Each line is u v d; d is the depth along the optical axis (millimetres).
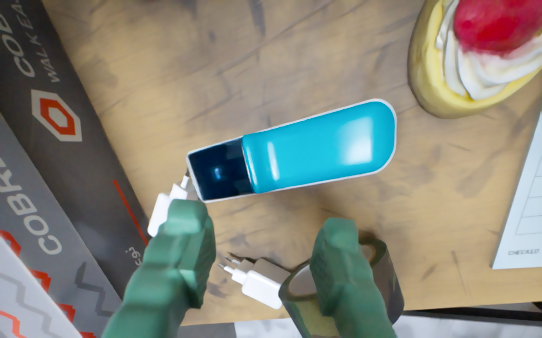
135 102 215
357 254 117
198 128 217
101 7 186
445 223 225
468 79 141
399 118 191
